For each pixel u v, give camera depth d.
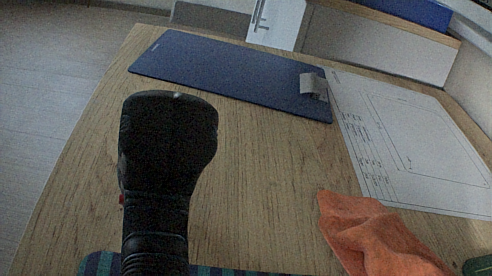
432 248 0.402
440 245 0.409
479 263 0.389
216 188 0.409
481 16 0.915
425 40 0.875
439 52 0.893
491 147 0.693
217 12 3.007
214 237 0.352
